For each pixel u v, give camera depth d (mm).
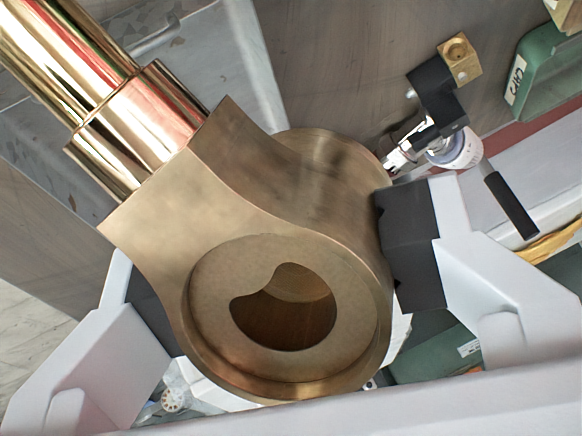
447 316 4702
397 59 582
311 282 133
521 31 645
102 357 115
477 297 104
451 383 80
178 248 105
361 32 521
